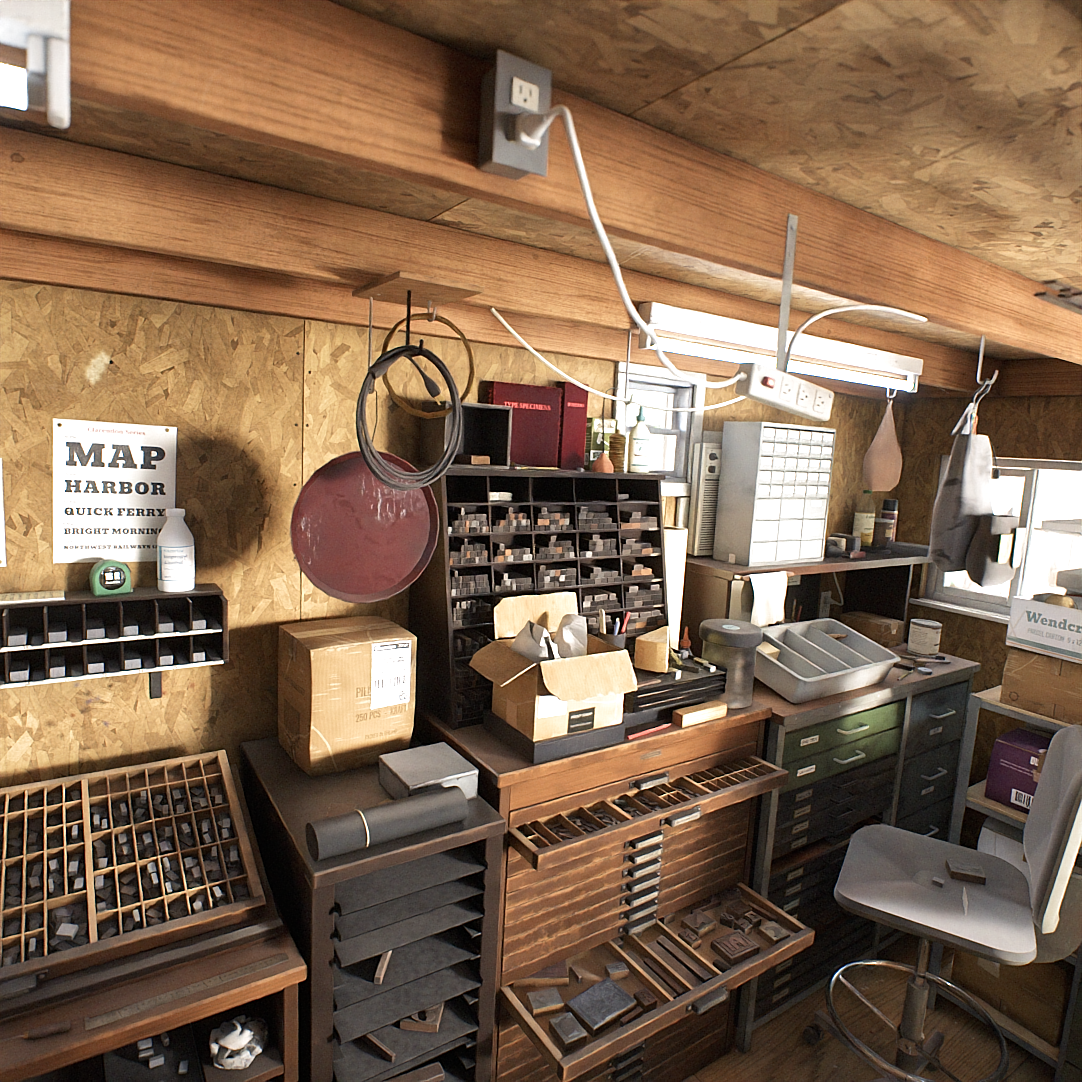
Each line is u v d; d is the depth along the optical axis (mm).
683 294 1811
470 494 1903
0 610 1379
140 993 1161
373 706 1634
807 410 1137
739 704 1984
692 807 1717
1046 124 864
